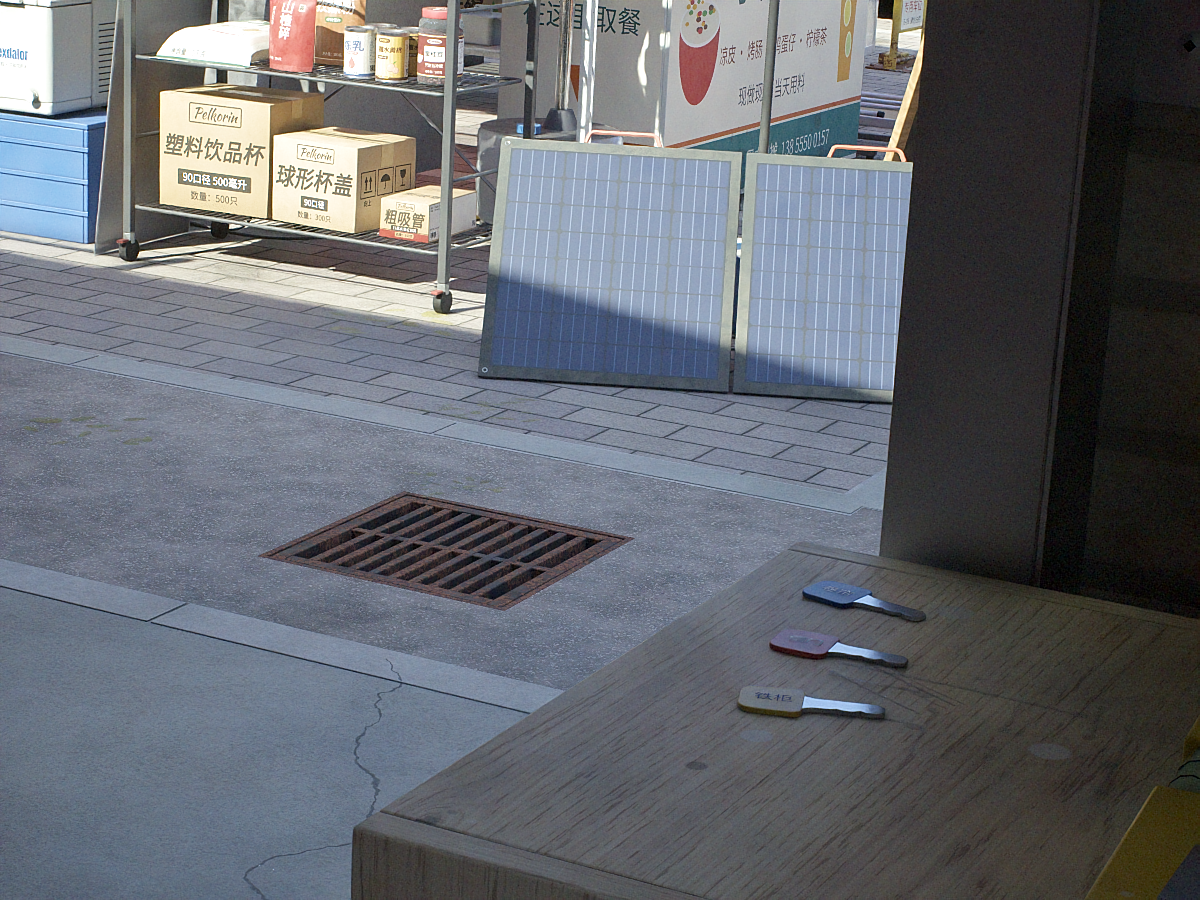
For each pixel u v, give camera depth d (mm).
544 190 5418
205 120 6084
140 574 3952
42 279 5951
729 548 4239
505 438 4814
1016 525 1040
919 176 1027
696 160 5442
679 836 774
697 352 5270
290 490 4426
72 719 3371
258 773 3231
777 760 836
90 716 3384
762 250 5359
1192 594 1086
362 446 4719
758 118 7432
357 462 4615
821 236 5370
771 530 4349
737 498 4522
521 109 7047
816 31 7718
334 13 6046
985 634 967
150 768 3228
